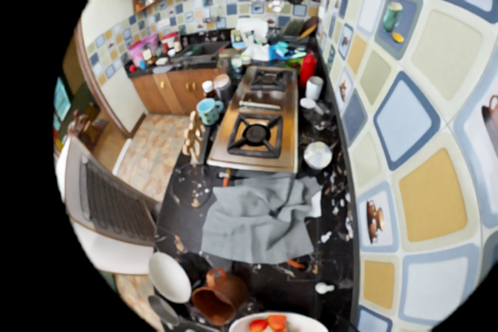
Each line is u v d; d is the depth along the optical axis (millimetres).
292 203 429
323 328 113
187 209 387
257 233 366
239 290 205
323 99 788
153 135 1358
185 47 1335
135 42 853
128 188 563
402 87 221
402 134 219
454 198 90
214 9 1159
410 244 133
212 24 1304
